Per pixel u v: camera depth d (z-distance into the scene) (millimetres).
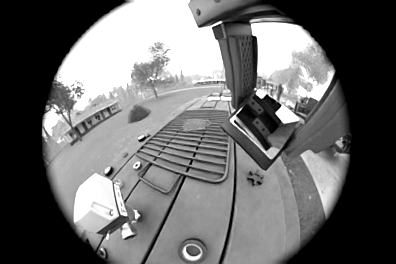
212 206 149
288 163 785
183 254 57
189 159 277
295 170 654
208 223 118
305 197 327
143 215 129
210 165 247
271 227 71
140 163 267
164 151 309
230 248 64
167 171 244
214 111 625
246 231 85
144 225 108
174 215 137
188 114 662
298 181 523
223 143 307
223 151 287
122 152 349
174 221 125
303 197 344
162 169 251
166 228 110
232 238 81
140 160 293
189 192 184
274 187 142
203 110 681
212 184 195
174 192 186
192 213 140
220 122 461
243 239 73
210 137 351
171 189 180
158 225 114
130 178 222
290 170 688
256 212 112
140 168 256
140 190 187
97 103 19432
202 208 148
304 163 653
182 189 192
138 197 168
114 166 267
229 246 68
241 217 114
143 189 191
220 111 608
